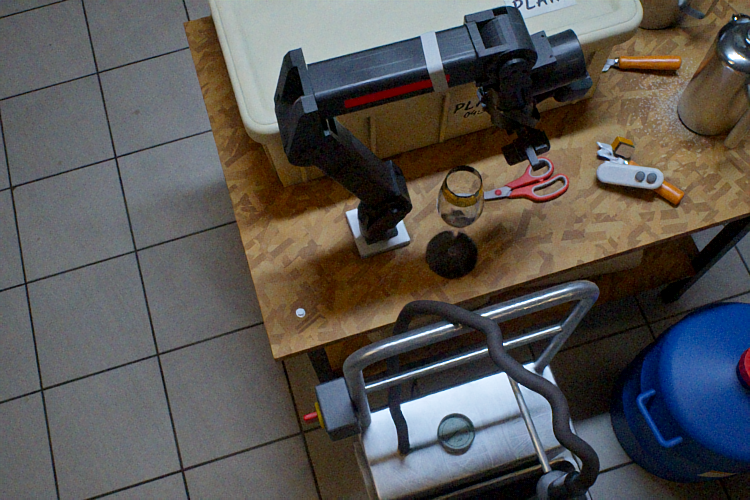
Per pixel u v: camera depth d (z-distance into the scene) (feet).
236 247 6.747
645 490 5.860
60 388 6.361
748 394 4.673
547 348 4.271
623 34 3.707
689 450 4.937
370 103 2.873
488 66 2.812
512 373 2.979
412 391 6.197
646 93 4.398
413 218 4.183
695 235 6.589
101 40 7.622
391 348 3.215
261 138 3.620
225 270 6.673
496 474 5.017
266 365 6.352
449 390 4.691
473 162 4.289
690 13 4.387
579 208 4.159
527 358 6.271
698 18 4.349
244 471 6.050
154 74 7.447
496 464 4.521
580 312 3.587
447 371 6.262
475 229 4.142
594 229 4.111
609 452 5.974
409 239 4.088
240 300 6.567
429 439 4.591
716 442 4.685
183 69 7.452
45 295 6.666
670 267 5.744
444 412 4.644
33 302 6.648
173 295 6.612
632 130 4.316
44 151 7.191
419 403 4.671
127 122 7.263
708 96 3.994
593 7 3.763
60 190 7.034
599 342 6.293
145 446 6.156
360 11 3.819
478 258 4.081
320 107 2.818
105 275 6.709
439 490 4.775
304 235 4.176
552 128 4.344
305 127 2.818
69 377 6.391
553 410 2.927
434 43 2.794
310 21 3.811
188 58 7.496
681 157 4.241
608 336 6.312
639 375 5.358
